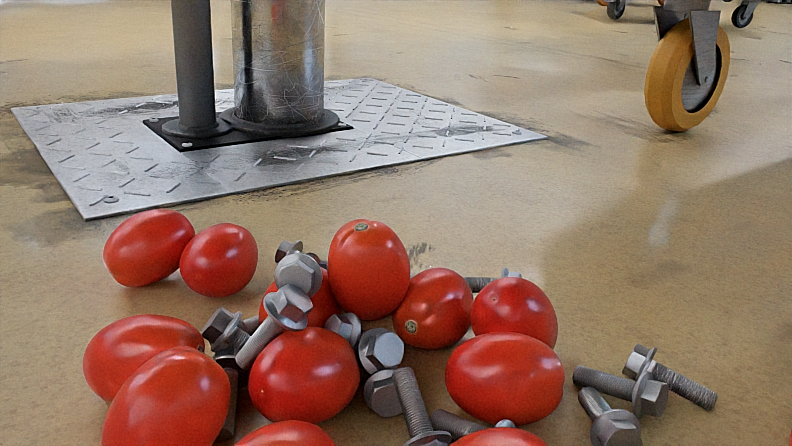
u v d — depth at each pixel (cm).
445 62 144.8
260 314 38.1
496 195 67.4
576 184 72.2
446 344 39.5
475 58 152.9
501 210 63.6
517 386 32.6
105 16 188.6
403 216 60.7
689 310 47.3
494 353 33.2
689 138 94.6
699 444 34.0
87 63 120.9
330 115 89.6
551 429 34.6
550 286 49.6
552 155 82.2
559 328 44.0
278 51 78.7
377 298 37.1
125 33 159.0
